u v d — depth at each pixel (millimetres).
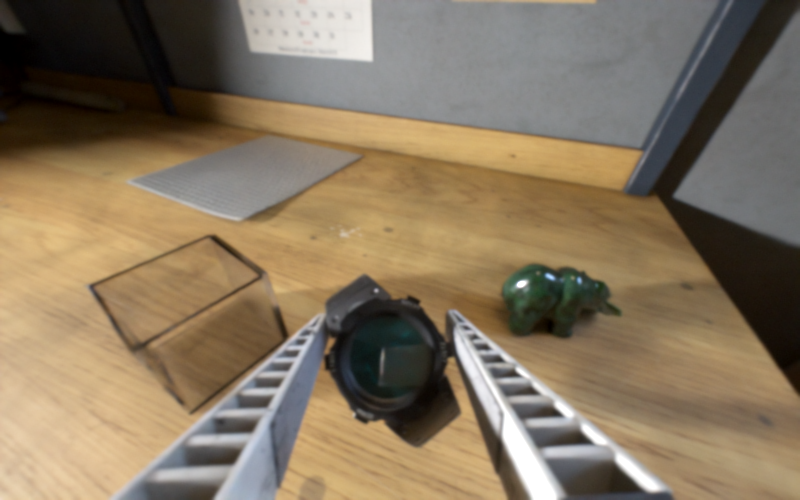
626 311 284
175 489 59
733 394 221
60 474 169
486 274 320
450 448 186
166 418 194
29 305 265
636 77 441
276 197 436
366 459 180
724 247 526
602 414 206
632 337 260
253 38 622
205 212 403
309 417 198
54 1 764
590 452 64
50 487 164
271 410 77
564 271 236
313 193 459
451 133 556
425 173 538
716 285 319
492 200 461
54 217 380
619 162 484
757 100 409
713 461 185
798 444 195
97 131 664
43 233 352
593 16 421
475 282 310
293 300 281
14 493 161
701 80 389
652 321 275
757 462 186
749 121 424
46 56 897
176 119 765
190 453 67
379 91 592
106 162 527
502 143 533
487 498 167
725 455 188
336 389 214
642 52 424
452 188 491
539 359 239
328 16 545
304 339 118
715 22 362
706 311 288
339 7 530
